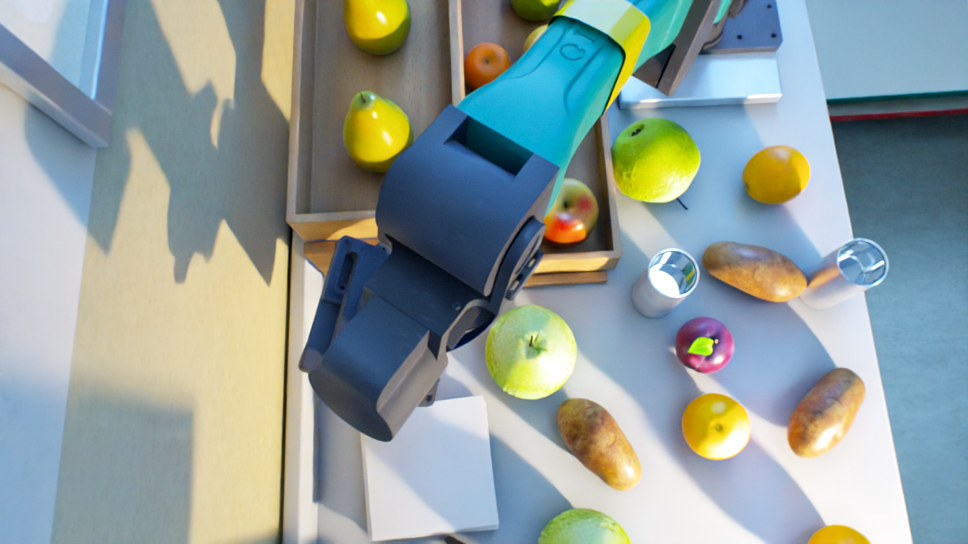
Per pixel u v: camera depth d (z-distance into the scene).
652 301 0.693
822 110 0.806
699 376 0.733
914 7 1.481
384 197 0.335
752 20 0.813
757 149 0.798
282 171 0.734
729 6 0.698
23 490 0.324
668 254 0.675
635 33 0.387
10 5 0.329
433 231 0.330
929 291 1.630
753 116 0.809
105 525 0.386
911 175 1.710
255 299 0.636
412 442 0.696
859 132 1.749
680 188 0.735
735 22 0.813
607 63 0.377
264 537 0.624
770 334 0.740
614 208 0.726
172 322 0.477
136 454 0.422
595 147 0.792
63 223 0.365
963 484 1.511
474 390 0.744
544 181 0.332
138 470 0.424
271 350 0.671
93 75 0.380
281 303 0.708
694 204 0.785
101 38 0.388
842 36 1.472
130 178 0.433
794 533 0.685
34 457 0.333
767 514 0.692
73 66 0.376
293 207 0.576
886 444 0.702
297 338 0.709
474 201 0.325
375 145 0.568
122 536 0.402
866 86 1.438
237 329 0.590
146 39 0.462
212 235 0.550
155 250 0.459
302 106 0.611
